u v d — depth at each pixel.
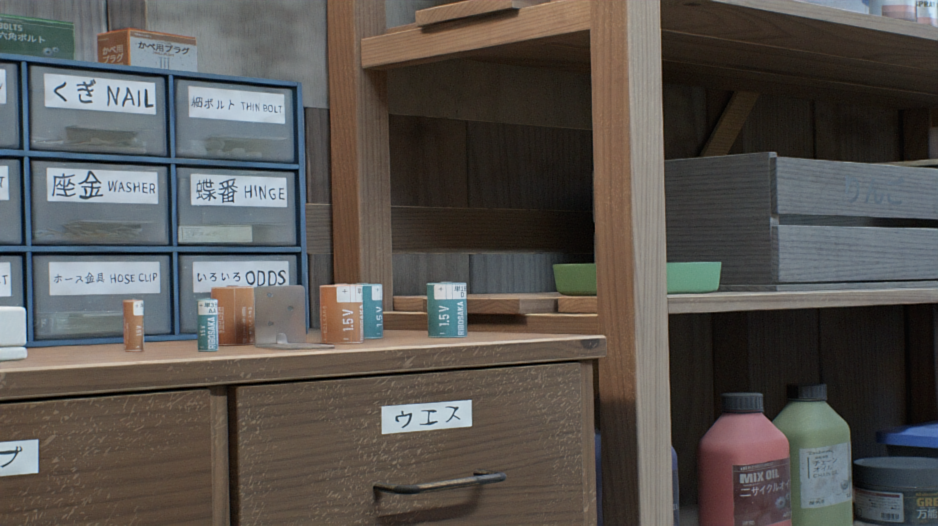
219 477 1.038
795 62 1.821
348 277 1.597
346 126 1.597
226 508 1.041
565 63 1.797
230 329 1.183
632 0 1.321
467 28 1.474
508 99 1.807
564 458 1.257
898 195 1.763
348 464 1.104
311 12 1.612
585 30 1.365
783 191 1.598
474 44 1.467
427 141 1.720
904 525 1.817
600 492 1.466
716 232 1.644
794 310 2.192
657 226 1.336
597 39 1.341
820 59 1.799
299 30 1.600
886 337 2.351
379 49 1.569
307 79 1.606
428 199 1.719
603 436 1.341
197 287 1.314
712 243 1.648
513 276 1.809
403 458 1.139
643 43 1.329
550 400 1.248
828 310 2.248
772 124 2.167
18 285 1.219
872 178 1.723
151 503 0.993
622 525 1.326
